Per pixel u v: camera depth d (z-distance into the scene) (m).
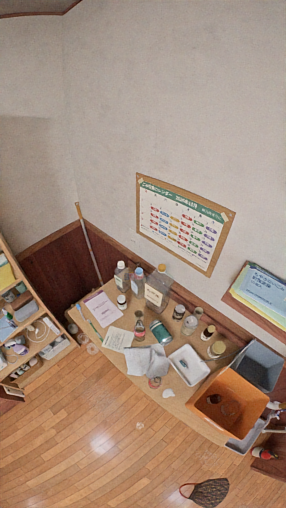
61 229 1.171
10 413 0.997
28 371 1.169
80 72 0.499
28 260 1.088
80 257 1.466
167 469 0.815
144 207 0.757
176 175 0.569
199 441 0.986
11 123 0.565
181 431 1.064
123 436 1.031
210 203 0.535
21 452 0.751
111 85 0.477
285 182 0.343
